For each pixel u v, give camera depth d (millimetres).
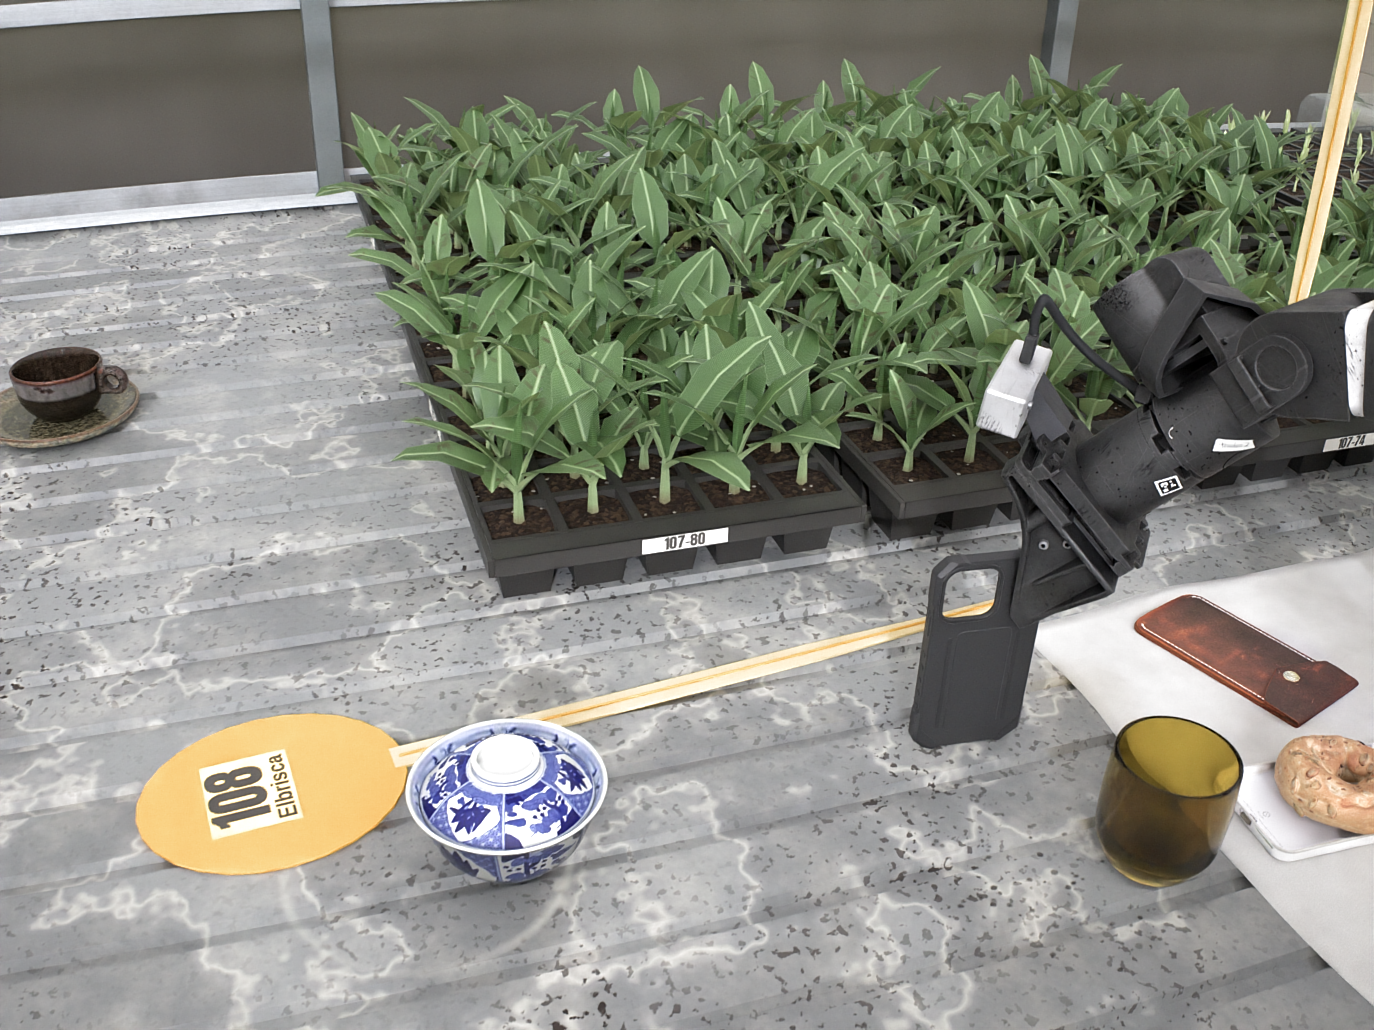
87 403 1254
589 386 1090
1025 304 1480
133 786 838
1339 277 1257
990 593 1065
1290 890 784
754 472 1106
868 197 1655
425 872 781
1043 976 726
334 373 1400
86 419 1267
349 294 1597
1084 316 1219
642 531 1017
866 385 1274
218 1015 683
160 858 786
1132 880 791
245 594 1030
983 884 787
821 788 858
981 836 823
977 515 1149
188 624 992
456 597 1036
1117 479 755
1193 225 1536
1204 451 727
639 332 1152
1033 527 786
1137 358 742
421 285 1338
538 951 734
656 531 1018
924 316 1292
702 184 1539
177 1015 681
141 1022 676
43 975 706
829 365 1100
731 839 825
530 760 759
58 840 788
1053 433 775
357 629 998
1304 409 662
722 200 1455
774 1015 707
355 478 1198
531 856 725
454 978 720
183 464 1211
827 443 980
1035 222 1507
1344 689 953
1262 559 1124
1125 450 751
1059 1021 699
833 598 1052
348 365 1414
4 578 1036
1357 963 734
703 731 905
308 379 1393
